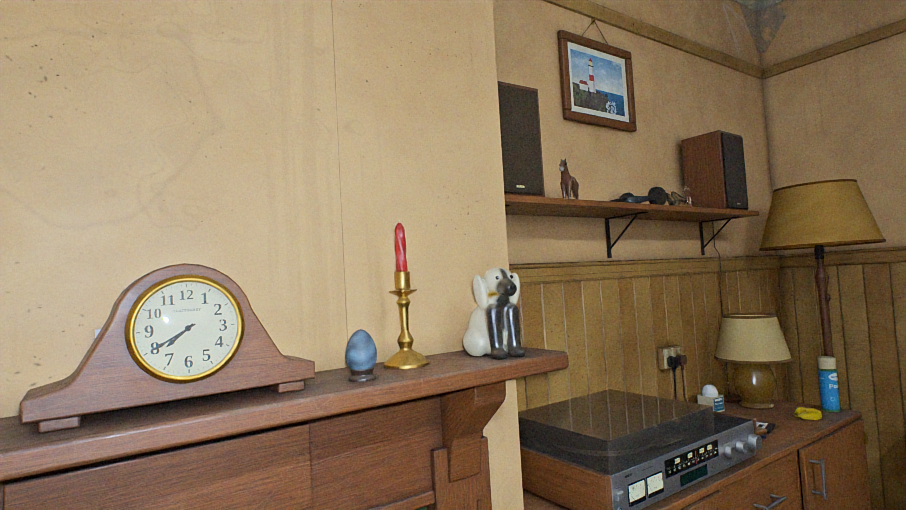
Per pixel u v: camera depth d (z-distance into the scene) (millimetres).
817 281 2274
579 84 1906
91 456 565
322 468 894
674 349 2063
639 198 1789
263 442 835
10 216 708
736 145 2158
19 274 709
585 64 1932
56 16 753
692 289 2218
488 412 988
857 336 2412
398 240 945
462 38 1174
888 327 2317
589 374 1821
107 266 766
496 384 968
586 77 1930
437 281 1089
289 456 856
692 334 2194
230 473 804
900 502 2294
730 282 2396
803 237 2145
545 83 1818
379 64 1048
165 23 833
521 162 1464
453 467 1013
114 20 793
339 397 728
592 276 1857
